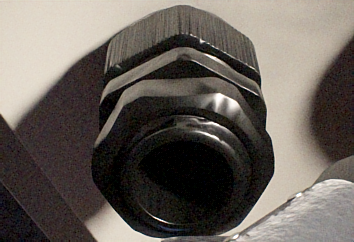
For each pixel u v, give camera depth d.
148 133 0.187
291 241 0.100
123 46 0.215
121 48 0.214
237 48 0.213
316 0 0.228
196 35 0.206
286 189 0.254
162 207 0.198
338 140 0.247
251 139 0.189
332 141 0.247
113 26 0.231
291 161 0.250
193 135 0.184
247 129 0.188
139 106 0.186
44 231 0.282
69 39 0.233
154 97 0.186
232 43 0.213
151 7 0.229
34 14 0.229
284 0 0.228
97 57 0.235
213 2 0.228
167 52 0.199
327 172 0.118
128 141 0.189
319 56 0.235
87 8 0.229
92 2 0.228
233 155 0.186
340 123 0.244
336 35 0.232
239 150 0.189
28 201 0.277
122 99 0.190
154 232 0.200
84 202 0.256
